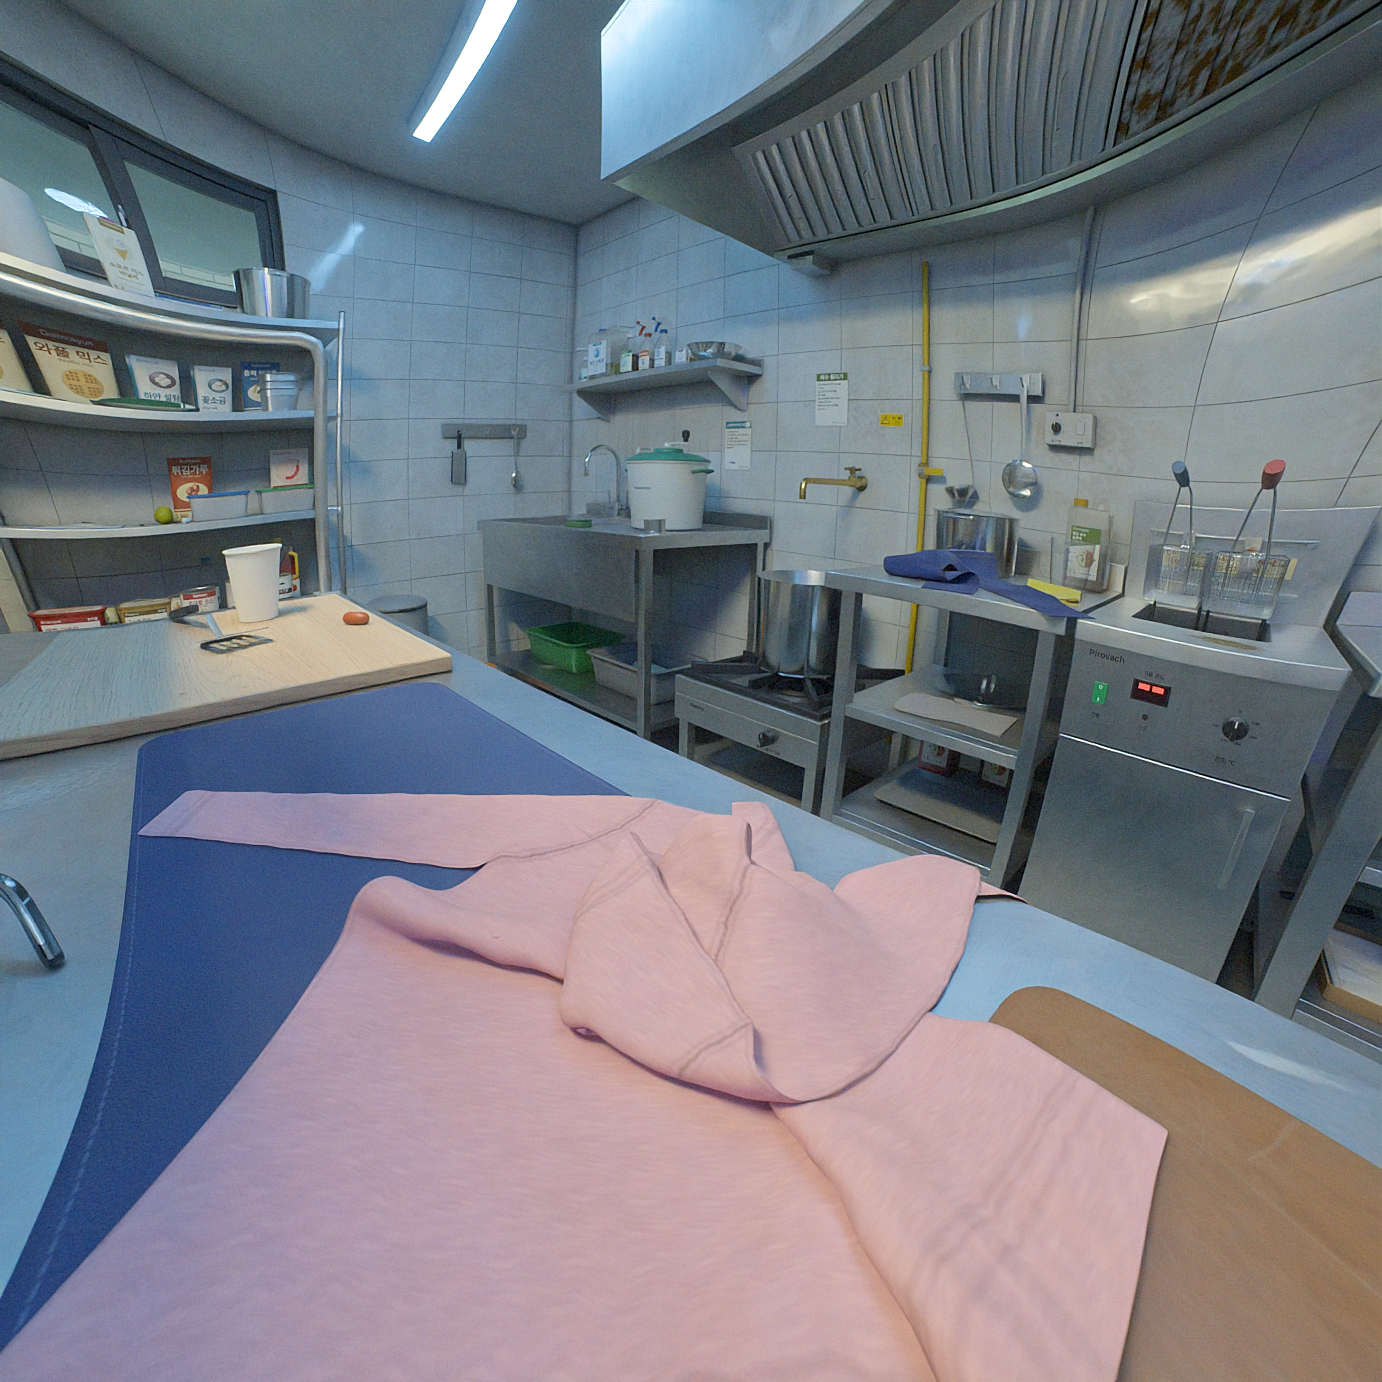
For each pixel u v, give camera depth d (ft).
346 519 9.159
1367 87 3.949
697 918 0.768
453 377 9.699
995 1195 0.446
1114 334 4.893
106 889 0.865
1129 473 5.085
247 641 2.252
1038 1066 0.568
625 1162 0.512
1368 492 4.021
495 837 1.099
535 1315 0.399
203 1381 0.388
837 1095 0.577
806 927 0.715
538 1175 0.493
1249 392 4.320
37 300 2.400
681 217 8.484
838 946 0.725
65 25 6.155
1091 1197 0.452
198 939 0.757
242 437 7.731
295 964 0.740
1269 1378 0.398
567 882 0.983
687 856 0.829
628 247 9.452
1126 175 4.396
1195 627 4.469
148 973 0.691
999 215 5.027
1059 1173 0.467
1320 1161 0.509
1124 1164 0.476
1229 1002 0.702
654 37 4.398
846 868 1.071
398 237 8.339
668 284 8.991
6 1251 0.477
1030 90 4.375
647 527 7.387
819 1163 0.476
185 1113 0.533
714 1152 0.527
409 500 9.793
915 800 5.987
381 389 8.954
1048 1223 0.433
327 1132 0.514
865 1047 0.627
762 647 6.961
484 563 10.084
